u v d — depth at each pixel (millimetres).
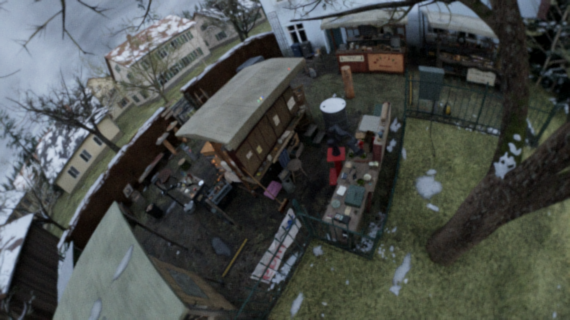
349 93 5322
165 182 6097
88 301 1715
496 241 1601
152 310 1455
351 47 5878
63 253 4067
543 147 369
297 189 4216
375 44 6201
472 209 1237
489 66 2688
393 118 4288
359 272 2641
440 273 1973
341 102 4182
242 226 4174
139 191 7219
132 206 6838
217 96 3936
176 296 1490
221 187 4515
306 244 3350
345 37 7275
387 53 4943
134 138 6683
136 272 1818
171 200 5884
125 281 1790
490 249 1587
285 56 9999
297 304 2706
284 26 8368
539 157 408
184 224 4940
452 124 3294
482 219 1094
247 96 3170
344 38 7339
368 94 5268
